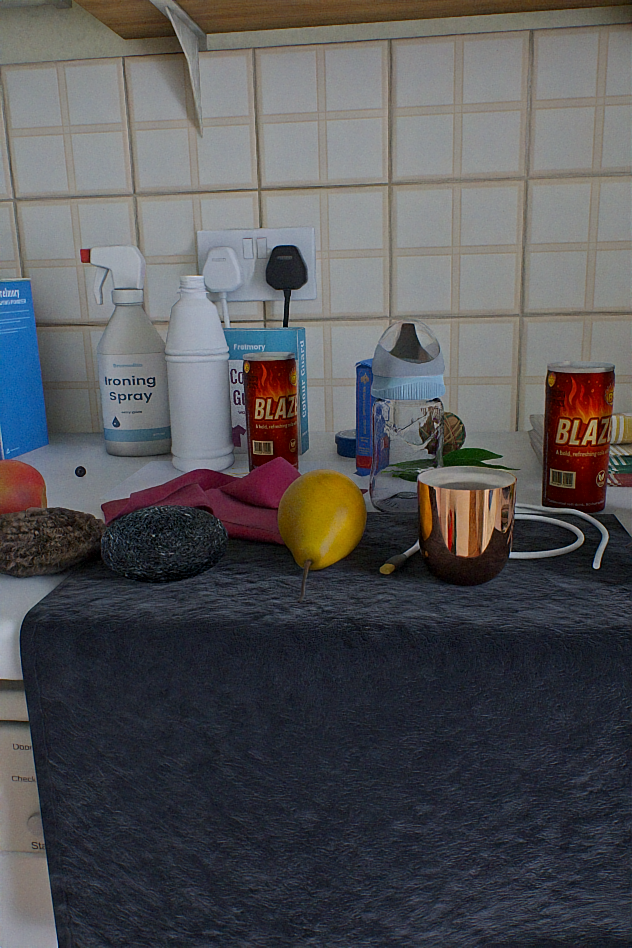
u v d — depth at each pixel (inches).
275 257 37.70
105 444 39.37
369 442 31.36
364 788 18.74
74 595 20.29
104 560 20.84
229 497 28.05
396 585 20.34
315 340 39.73
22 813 21.46
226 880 19.85
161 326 40.51
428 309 38.65
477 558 19.30
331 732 18.46
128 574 20.23
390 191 37.56
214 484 29.53
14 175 39.54
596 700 17.47
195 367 31.80
